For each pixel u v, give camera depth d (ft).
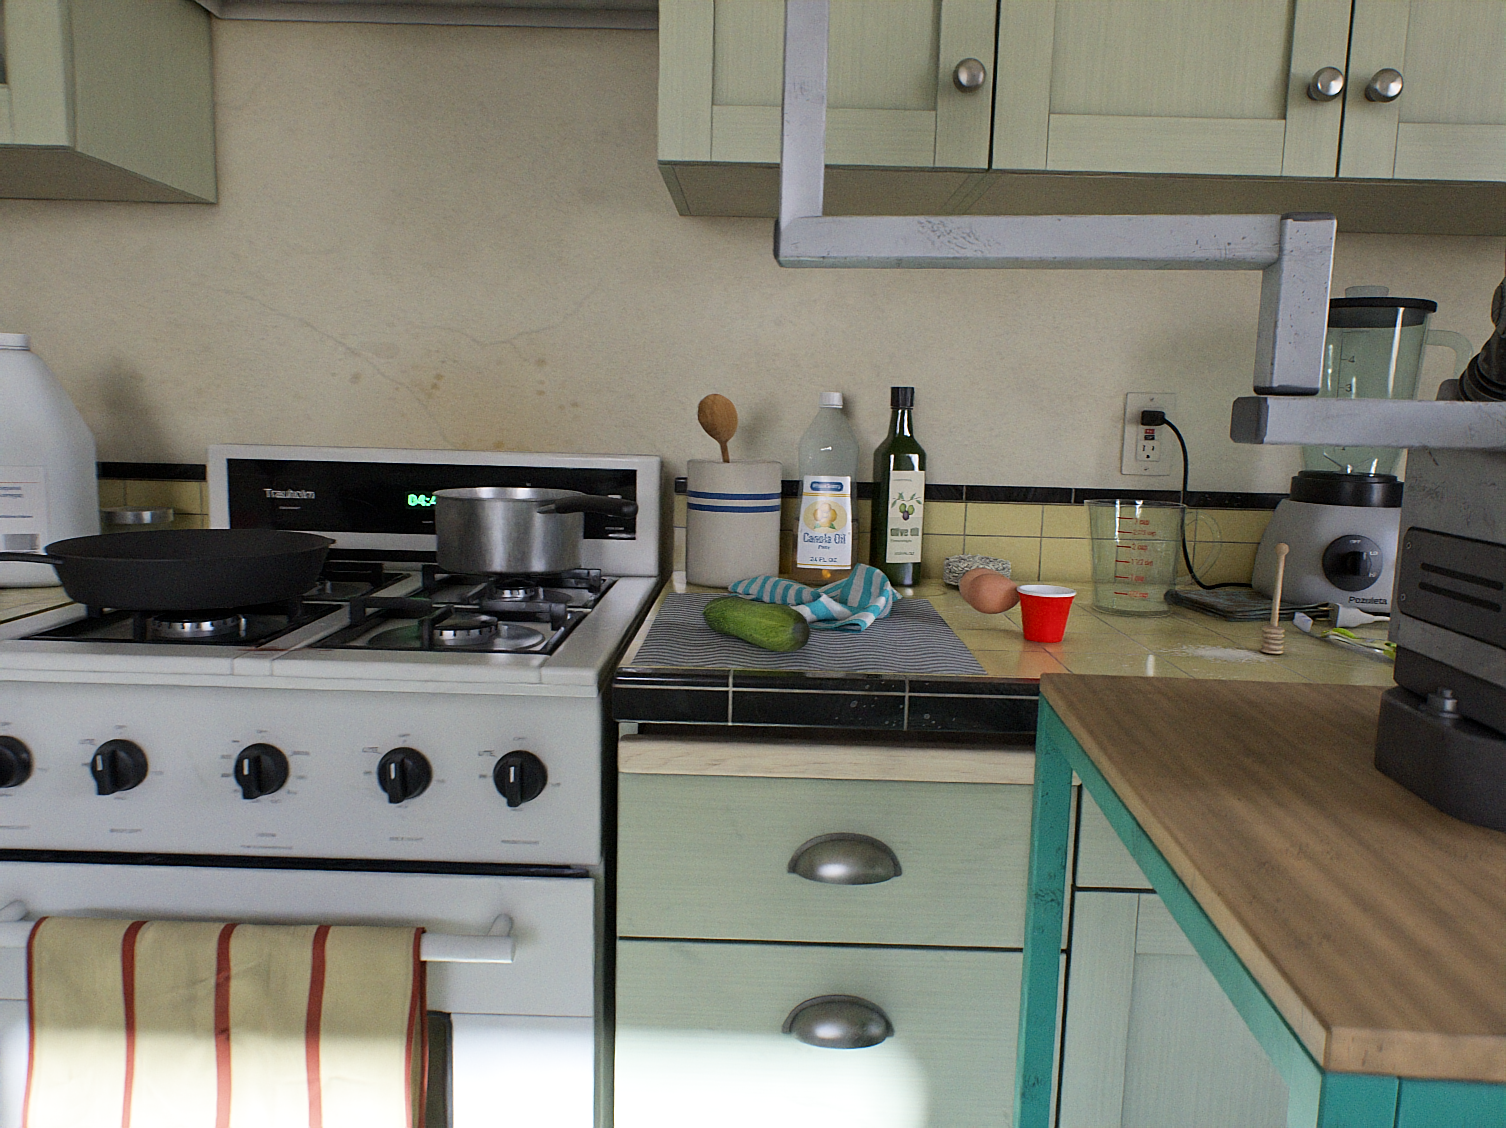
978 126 3.969
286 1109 3.201
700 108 3.971
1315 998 1.314
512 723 3.326
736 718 3.216
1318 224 1.821
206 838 3.386
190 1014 3.177
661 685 3.205
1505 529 1.877
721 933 3.424
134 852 3.492
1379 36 3.914
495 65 5.020
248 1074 3.249
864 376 5.191
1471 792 1.904
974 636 3.892
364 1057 3.194
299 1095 3.199
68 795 3.372
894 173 4.077
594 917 3.369
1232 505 5.198
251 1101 3.259
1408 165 3.973
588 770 3.344
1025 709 3.203
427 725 3.330
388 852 3.386
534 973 3.379
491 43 5.008
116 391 5.236
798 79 1.941
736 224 5.103
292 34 5.011
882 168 4.034
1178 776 2.124
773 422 5.224
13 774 3.300
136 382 5.230
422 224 5.119
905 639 3.794
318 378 5.218
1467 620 1.961
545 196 5.095
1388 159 3.970
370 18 4.974
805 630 3.388
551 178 5.083
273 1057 3.195
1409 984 1.353
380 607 3.785
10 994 3.406
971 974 3.434
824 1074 3.485
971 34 3.927
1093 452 5.228
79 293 5.176
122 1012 3.210
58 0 3.945
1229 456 5.226
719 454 5.247
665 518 5.291
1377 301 4.342
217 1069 3.205
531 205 5.101
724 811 3.371
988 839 3.374
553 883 3.339
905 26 3.950
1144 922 3.406
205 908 3.361
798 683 3.201
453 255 5.135
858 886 3.399
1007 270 5.120
